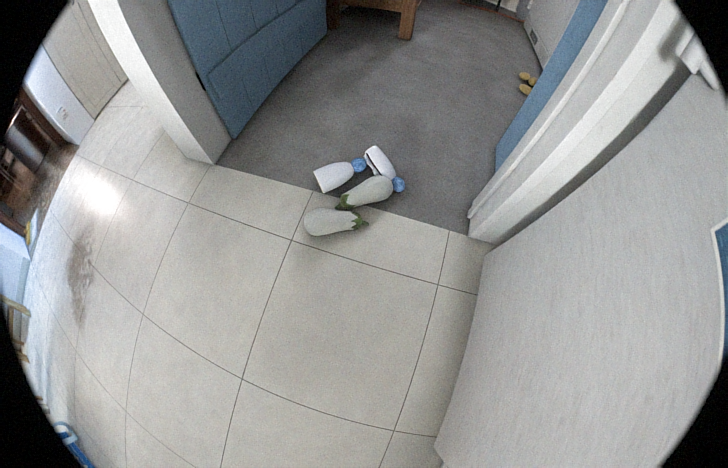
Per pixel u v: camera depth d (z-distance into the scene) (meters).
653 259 0.146
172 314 0.601
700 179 0.085
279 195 0.770
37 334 0.383
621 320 0.170
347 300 0.661
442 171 0.831
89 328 0.516
